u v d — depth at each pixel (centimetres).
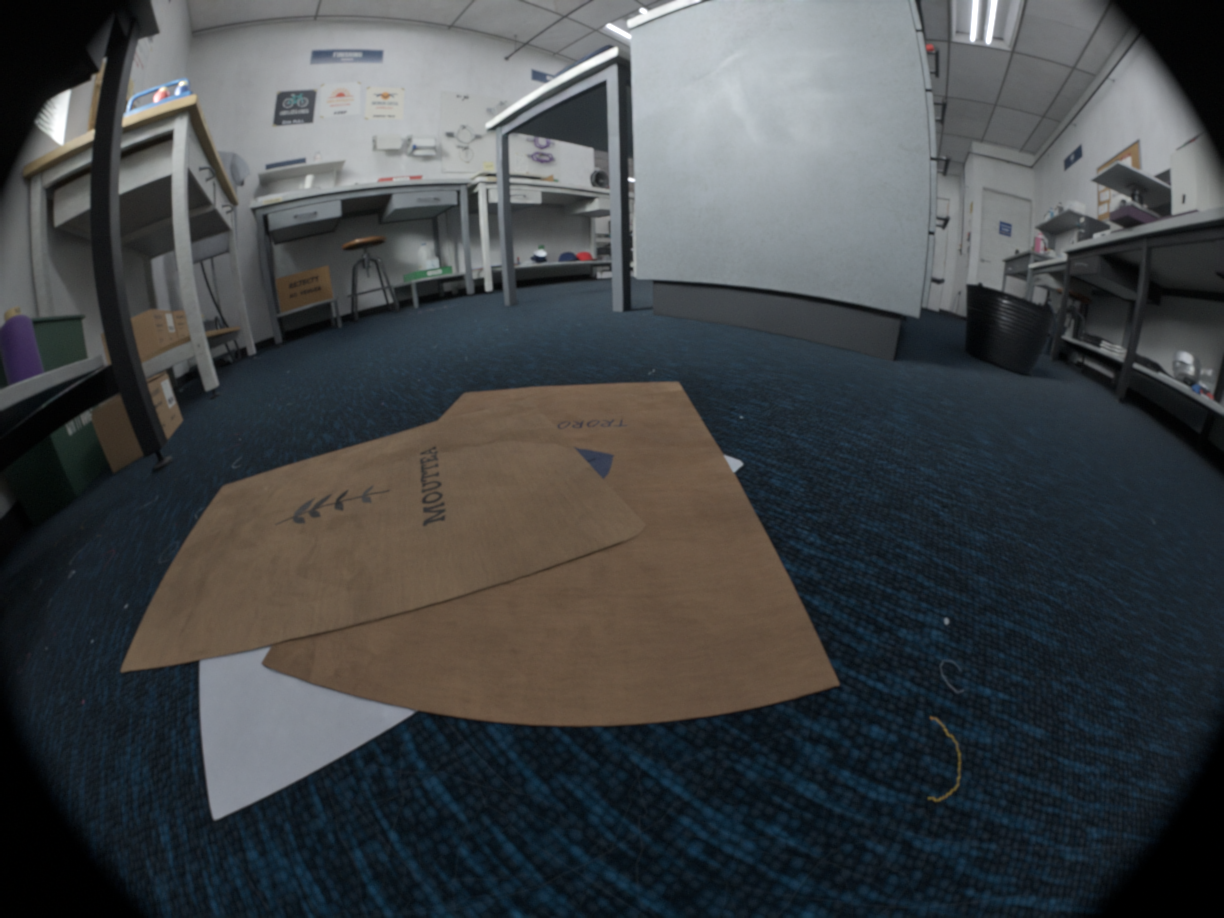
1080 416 37.7
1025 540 15.0
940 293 482.1
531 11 156.6
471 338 76.5
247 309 160.7
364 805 6.5
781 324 72.5
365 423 35.3
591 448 28.1
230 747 6.0
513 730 10.2
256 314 167.5
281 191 145.1
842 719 9.5
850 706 9.9
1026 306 54.4
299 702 9.1
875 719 9.1
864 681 10.7
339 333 143.6
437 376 49.9
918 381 47.3
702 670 12.3
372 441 30.7
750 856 5.9
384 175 198.3
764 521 20.2
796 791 7.6
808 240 58.9
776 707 10.5
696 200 70.8
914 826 5.1
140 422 22.3
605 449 28.0
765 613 14.4
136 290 57.6
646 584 16.4
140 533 15.0
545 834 6.9
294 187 151.2
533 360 54.0
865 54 30.9
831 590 15.2
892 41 25.7
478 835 6.6
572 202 320.2
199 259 100.1
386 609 14.1
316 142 145.7
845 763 8.0
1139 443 25.9
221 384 79.0
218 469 26.4
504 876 5.5
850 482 23.2
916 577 14.8
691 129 62.4
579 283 293.3
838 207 51.7
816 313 66.0
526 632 13.9
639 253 87.7
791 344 65.0
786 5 32.4
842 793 7.1
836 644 12.5
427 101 188.5
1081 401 48.8
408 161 206.3
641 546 18.6
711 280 77.7
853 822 6.0
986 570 13.9
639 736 10.1
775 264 65.9
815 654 12.1
